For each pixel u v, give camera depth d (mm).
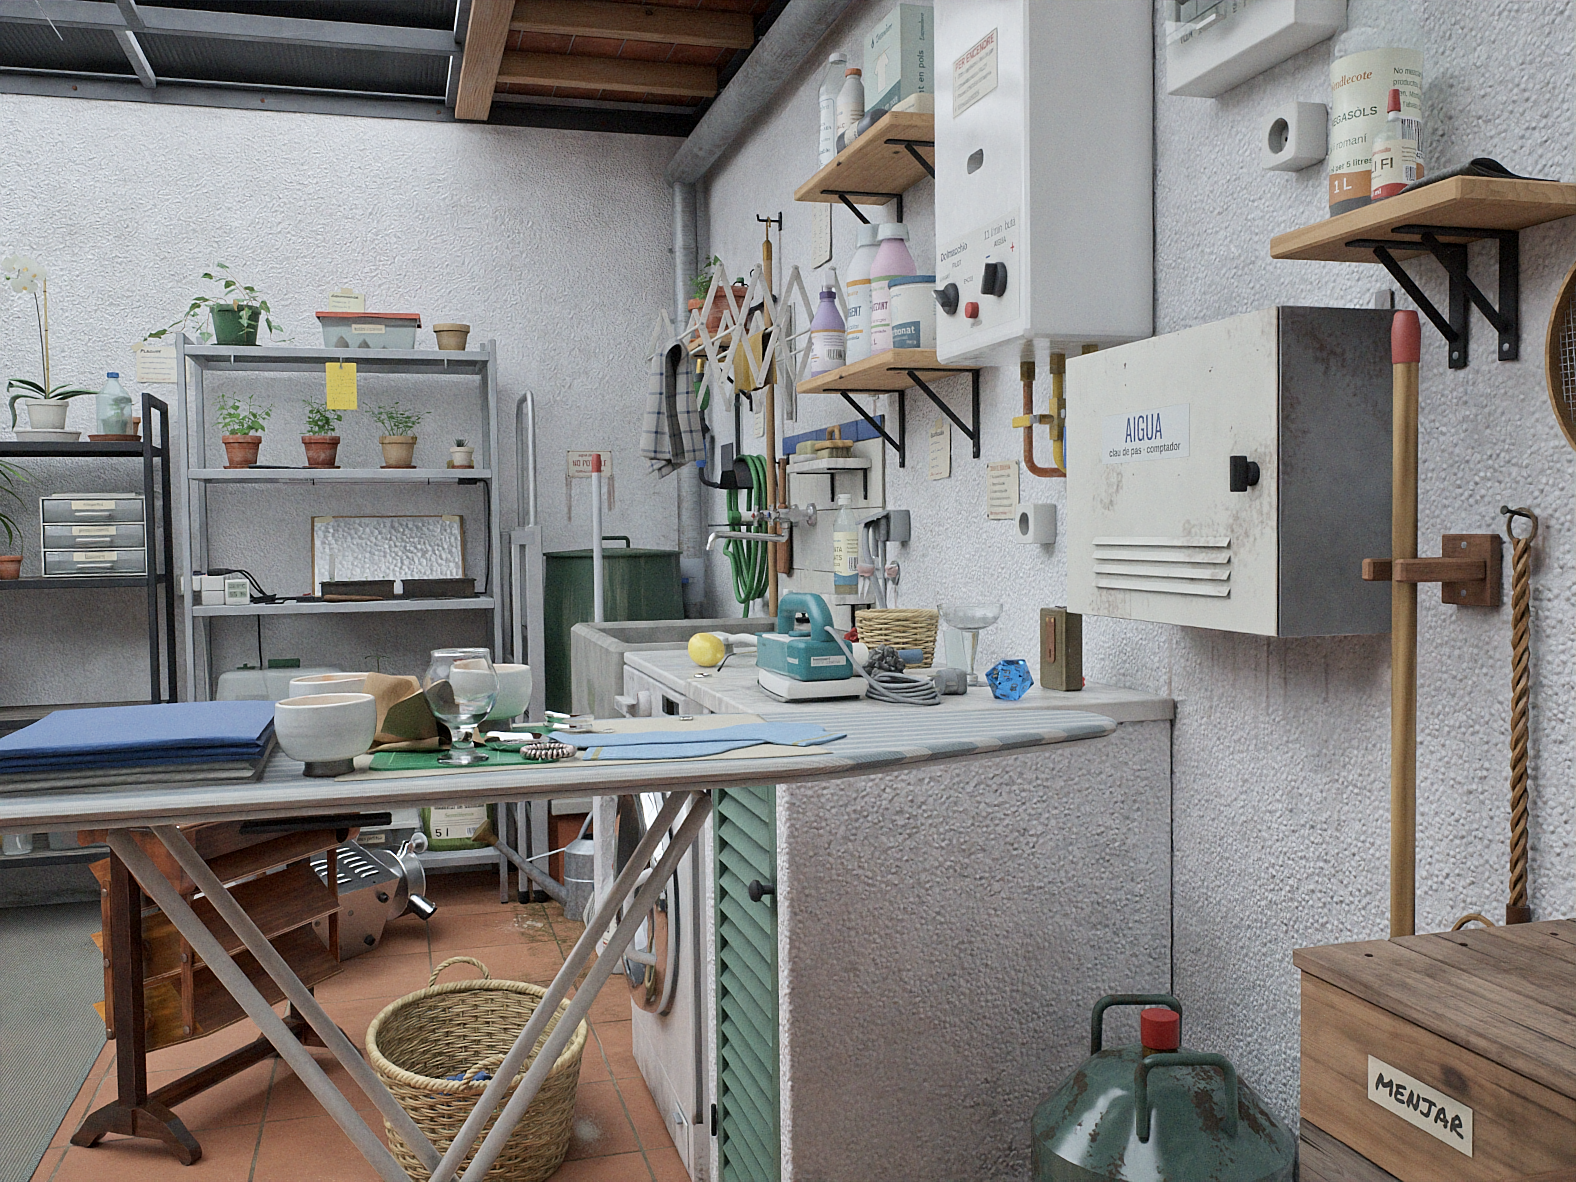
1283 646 1674
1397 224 1274
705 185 4601
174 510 4218
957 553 2630
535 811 4094
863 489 3091
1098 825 1885
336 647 4361
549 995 1485
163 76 4117
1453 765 1409
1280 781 1685
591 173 4522
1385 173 1298
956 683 1953
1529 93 1296
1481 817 1375
